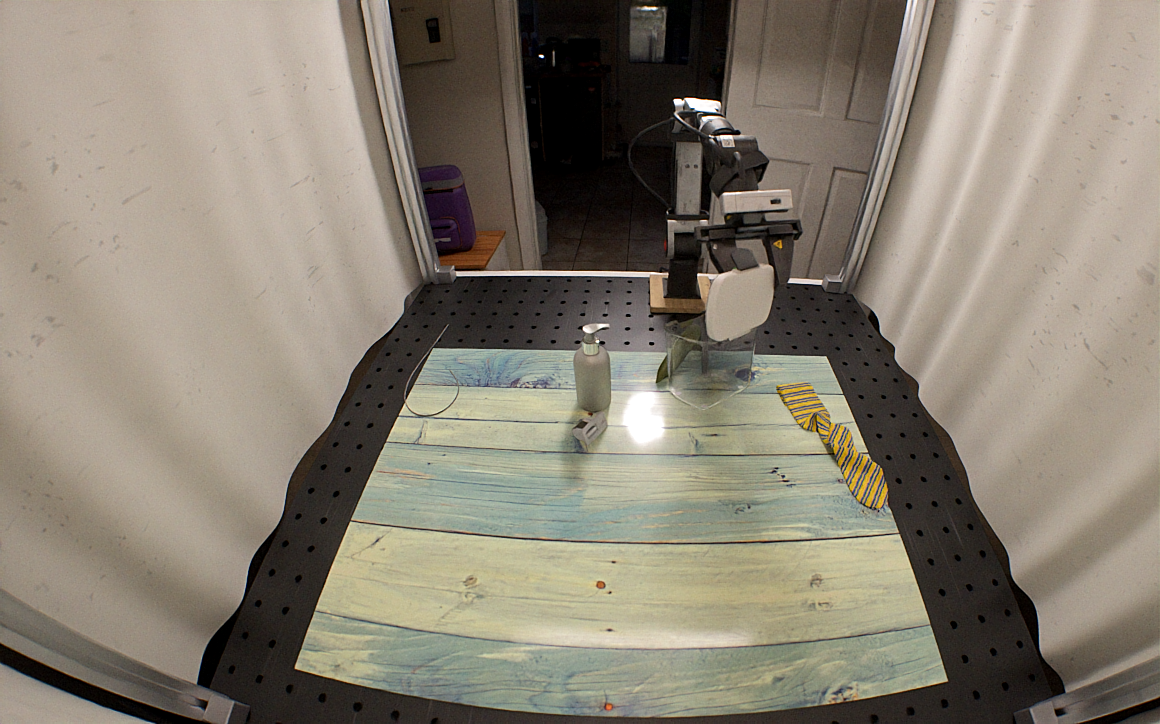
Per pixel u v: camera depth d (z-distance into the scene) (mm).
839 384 851
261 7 444
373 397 786
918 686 431
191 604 392
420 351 893
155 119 329
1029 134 512
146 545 335
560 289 1082
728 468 693
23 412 208
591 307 1025
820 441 737
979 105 603
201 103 386
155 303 374
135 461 343
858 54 1388
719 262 568
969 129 638
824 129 1606
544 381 832
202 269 445
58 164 223
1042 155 482
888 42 1332
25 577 194
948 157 701
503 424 749
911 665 452
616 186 3794
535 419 760
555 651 478
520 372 849
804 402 801
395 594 512
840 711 422
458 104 1668
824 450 722
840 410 793
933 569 553
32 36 158
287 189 598
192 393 428
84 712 168
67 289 255
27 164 190
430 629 483
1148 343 348
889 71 1402
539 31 3944
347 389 1826
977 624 484
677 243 948
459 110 1686
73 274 258
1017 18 470
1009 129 544
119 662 242
